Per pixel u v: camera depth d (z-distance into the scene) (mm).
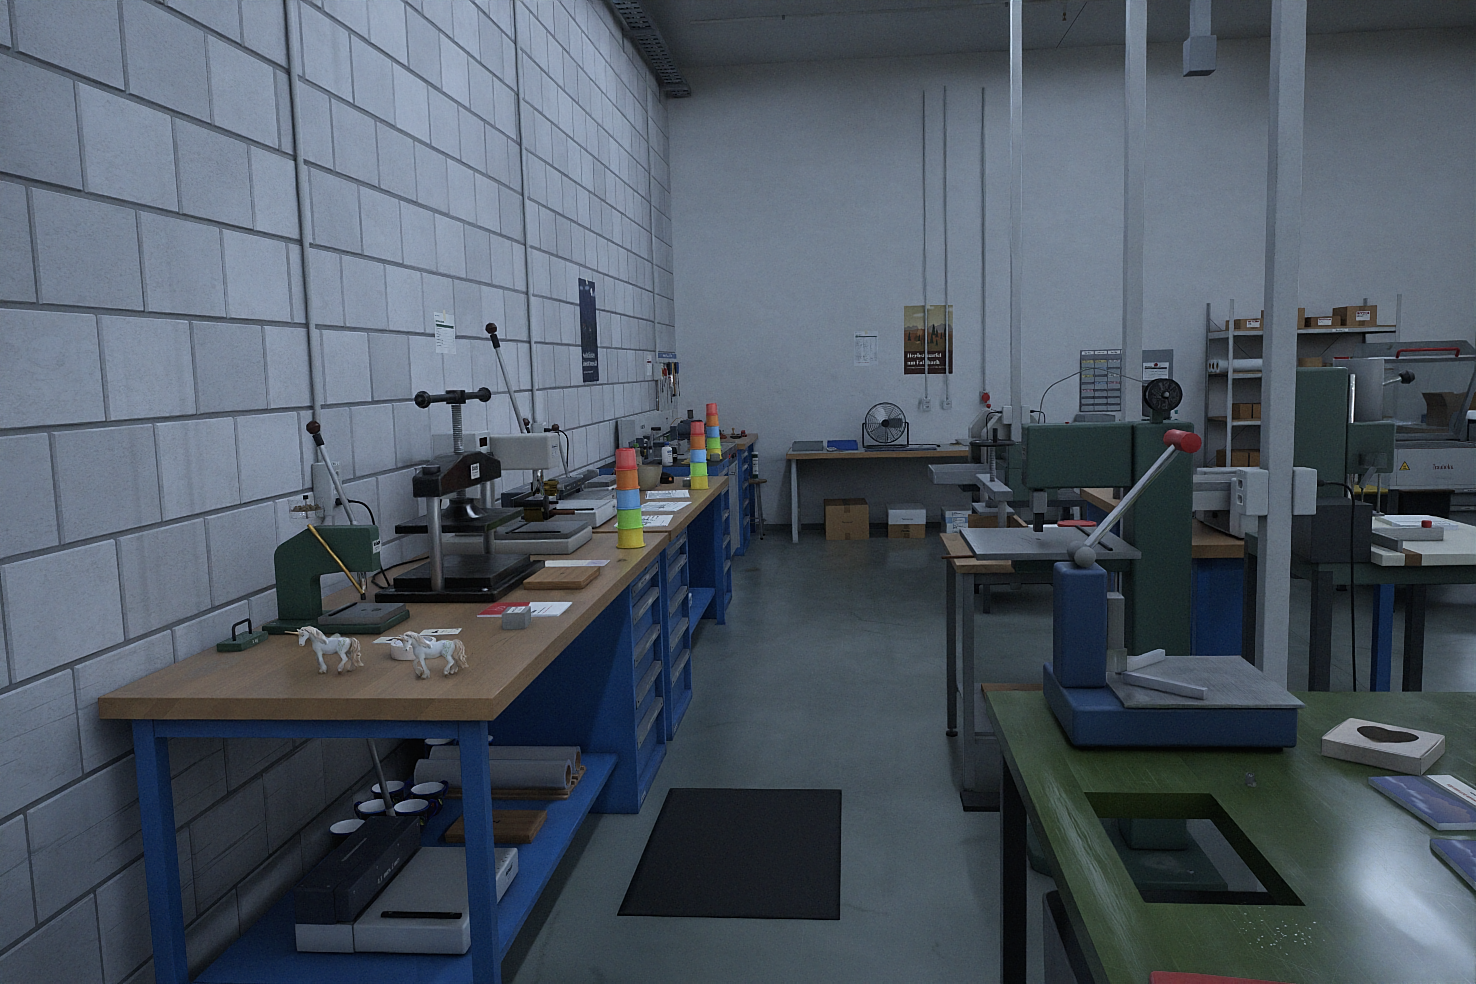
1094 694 1629
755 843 3404
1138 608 3100
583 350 6372
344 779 3297
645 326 8356
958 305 9567
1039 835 1368
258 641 2587
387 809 2815
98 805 2223
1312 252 9252
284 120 3006
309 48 3154
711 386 9845
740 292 9726
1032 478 3100
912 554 8499
